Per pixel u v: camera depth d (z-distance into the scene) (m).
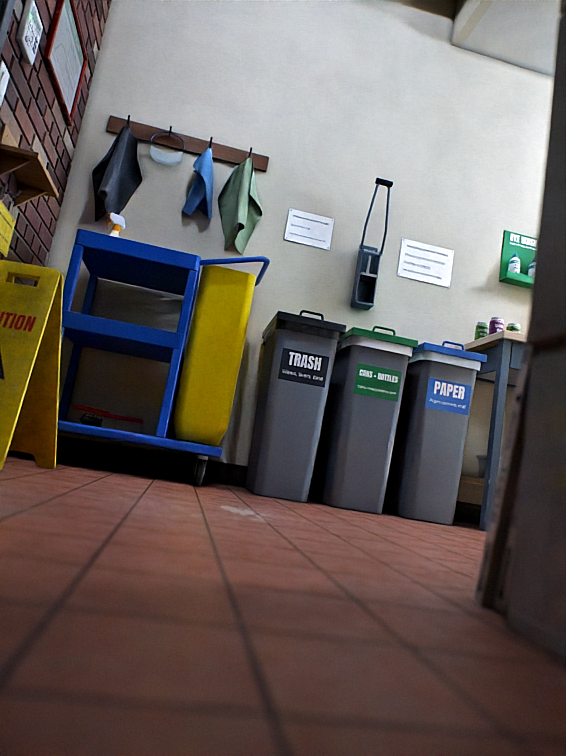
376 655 0.446
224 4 2.842
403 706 0.353
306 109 2.857
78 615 0.422
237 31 2.837
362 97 2.928
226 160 2.720
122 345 2.245
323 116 2.870
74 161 2.592
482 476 2.496
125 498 1.275
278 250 2.731
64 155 2.453
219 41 2.811
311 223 2.778
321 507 2.080
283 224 2.753
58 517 0.856
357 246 2.815
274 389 2.205
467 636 0.553
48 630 0.381
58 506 0.972
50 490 1.187
